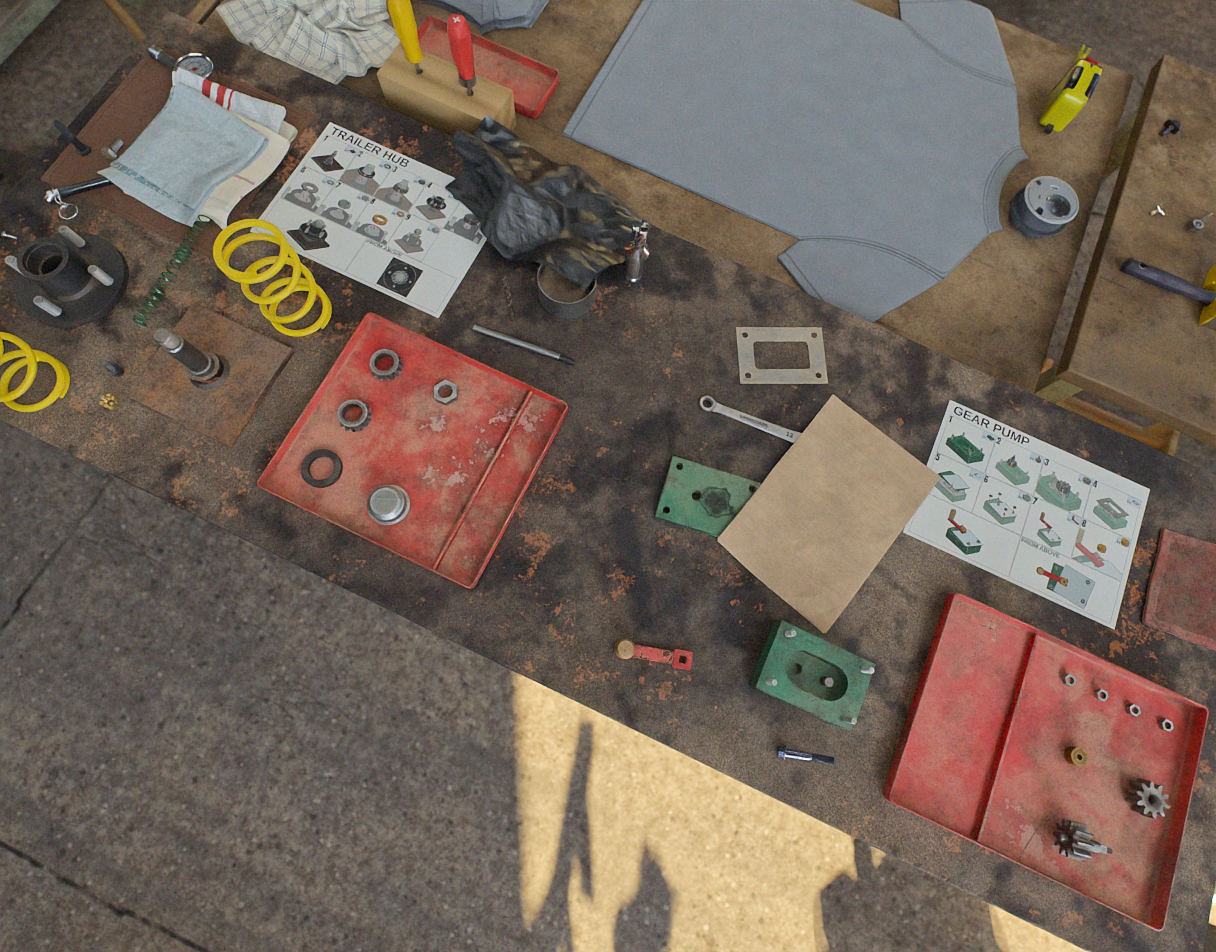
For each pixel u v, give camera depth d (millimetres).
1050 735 844
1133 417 1918
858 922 1540
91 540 1648
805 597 869
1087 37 2277
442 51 1115
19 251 924
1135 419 1917
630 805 1572
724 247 1055
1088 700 858
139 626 1604
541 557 862
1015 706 842
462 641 829
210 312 907
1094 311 1010
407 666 1620
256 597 1638
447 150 1010
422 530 859
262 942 1455
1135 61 2263
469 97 1013
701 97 1121
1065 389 1071
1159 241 1050
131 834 1492
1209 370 996
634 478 897
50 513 1658
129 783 1518
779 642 822
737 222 1068
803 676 833
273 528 850
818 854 1571
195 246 942
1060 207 1073
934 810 812
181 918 1457
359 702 1592
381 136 1009
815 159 1104
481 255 968
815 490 908
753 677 835
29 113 1942
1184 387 986
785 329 967
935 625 872
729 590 867
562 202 995
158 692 1570
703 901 1530
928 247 1074
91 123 982
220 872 1484
